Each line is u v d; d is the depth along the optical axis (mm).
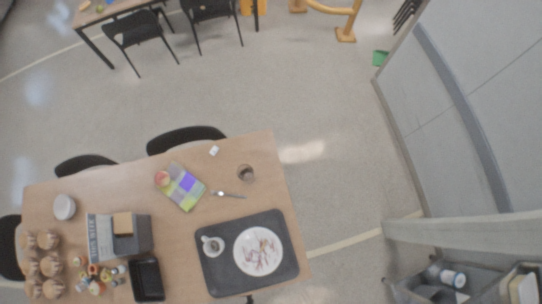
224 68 2259
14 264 907
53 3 2896
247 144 1198
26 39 2582
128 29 1644
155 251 981
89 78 2234
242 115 2064
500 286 735
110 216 915
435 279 1329
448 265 1362
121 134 1982
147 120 2039
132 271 907
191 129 1185
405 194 1797
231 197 1094
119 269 907
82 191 1075
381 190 1814
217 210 1069
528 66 706
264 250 994
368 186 1828
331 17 2560
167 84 2189
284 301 1490
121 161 1883
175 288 918
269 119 2051
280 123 2038
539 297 609
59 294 777
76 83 2212
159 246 992
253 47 2363
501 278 757
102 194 1075
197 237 1001
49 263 862
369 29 2504
